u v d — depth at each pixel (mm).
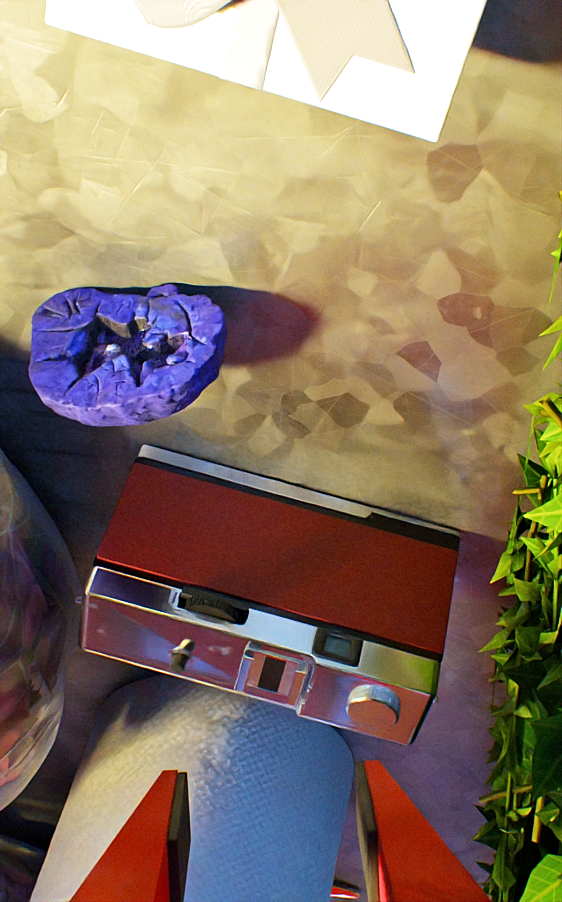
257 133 331
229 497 409
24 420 424
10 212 365
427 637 385
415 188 333
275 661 377
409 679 374
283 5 264
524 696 311
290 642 375
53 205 361
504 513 409
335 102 277
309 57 271
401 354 372
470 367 370
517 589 313
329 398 390
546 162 320
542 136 315
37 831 626
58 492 446
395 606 391
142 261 368
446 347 367
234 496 410
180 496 406
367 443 400
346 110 278
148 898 212
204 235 357
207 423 408
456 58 264
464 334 363
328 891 483
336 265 355
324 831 485
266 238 353
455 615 448
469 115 315
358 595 391
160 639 383
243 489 414
